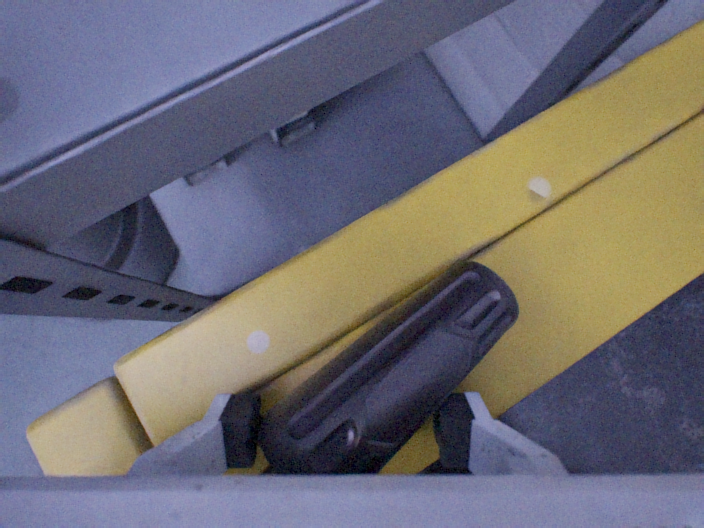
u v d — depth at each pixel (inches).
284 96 5.48
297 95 5.64
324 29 4.70
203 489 3.53
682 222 7.01
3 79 4.26
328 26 4.71
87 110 4.27
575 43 15.23
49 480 3.69
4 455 38.22
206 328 6.21
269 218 21.85
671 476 3.59
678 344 6.63
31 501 3.43
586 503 3.30
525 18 16.94
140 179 5.36
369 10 4.84
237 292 6.36
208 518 3.25
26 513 3.32
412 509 3.29
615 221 6.93
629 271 6.80
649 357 6.56
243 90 4.88
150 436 5.94
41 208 4.76
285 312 6.32
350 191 22.38
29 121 4.21
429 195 6.78
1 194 4.20
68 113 4.25
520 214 6.83
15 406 38.96
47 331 40.23
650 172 7.12
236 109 5.14
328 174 22.46
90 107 4.28
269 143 22.52
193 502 3.39
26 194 4.41
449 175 6.86
